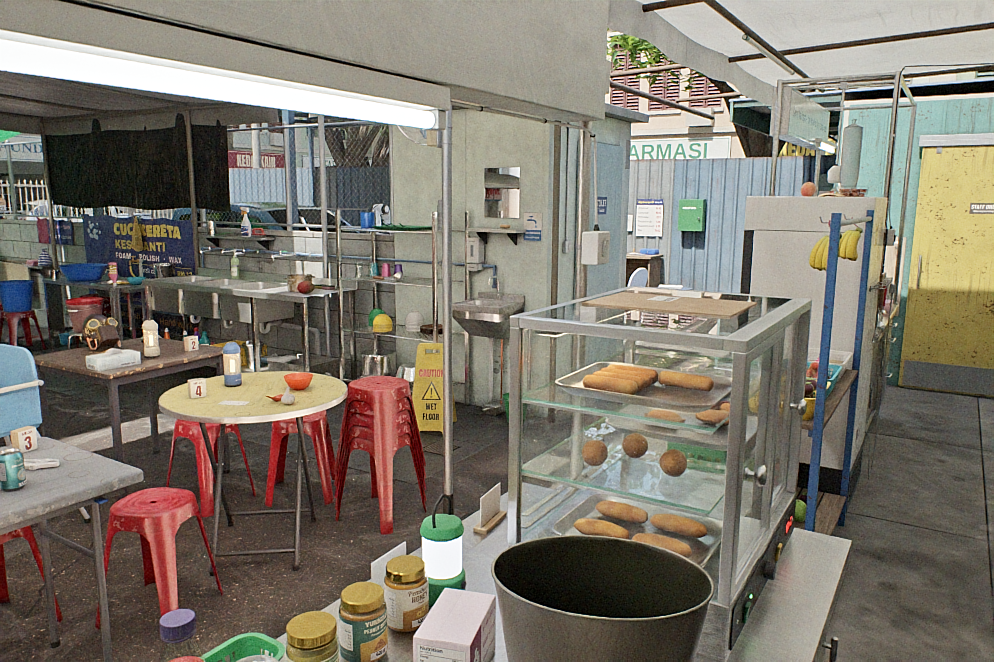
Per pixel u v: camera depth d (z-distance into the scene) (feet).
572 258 18.515
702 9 11.044
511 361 4.439
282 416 9.802
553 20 4.968
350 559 10.913
